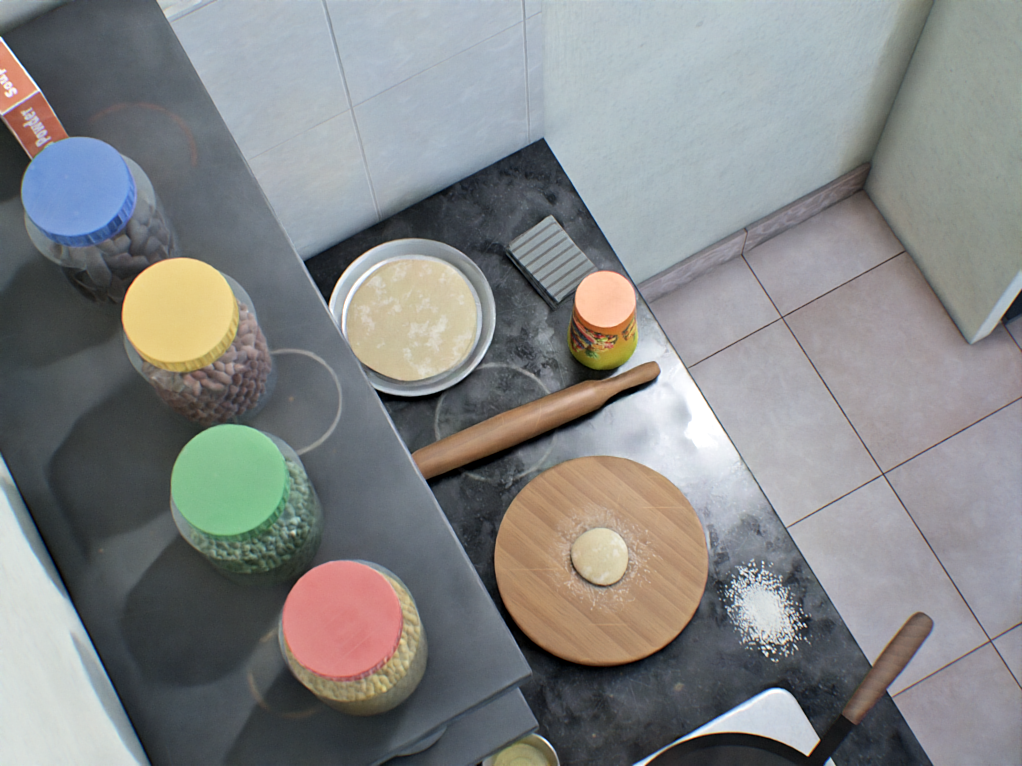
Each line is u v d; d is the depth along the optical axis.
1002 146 2.435
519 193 2.106
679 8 2.022
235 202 1.353
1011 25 2.242
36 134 1.303
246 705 1.239
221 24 1.555
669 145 2.385
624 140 2.288
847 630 1.938
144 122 1.376
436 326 2.049
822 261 2.960
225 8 1.536
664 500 1.944
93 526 1.281
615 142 2.279
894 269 2.952
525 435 1.987
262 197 1.354
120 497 1.287
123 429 1.302
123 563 1.272
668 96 2.234
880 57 2.501
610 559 1.910
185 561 1.271
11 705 0.923
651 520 1.938
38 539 1.268
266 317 1.324
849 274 2.952
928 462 2.851
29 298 1.336
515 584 1.922
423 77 1.835
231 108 1.691
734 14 2.115
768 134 2.546
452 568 1.263
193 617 1.259
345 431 1.296
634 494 1.947
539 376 2.037
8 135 1.377
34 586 1.159
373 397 1.303
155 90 1.384
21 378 1.317
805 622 1.942
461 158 2.060
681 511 1.940
